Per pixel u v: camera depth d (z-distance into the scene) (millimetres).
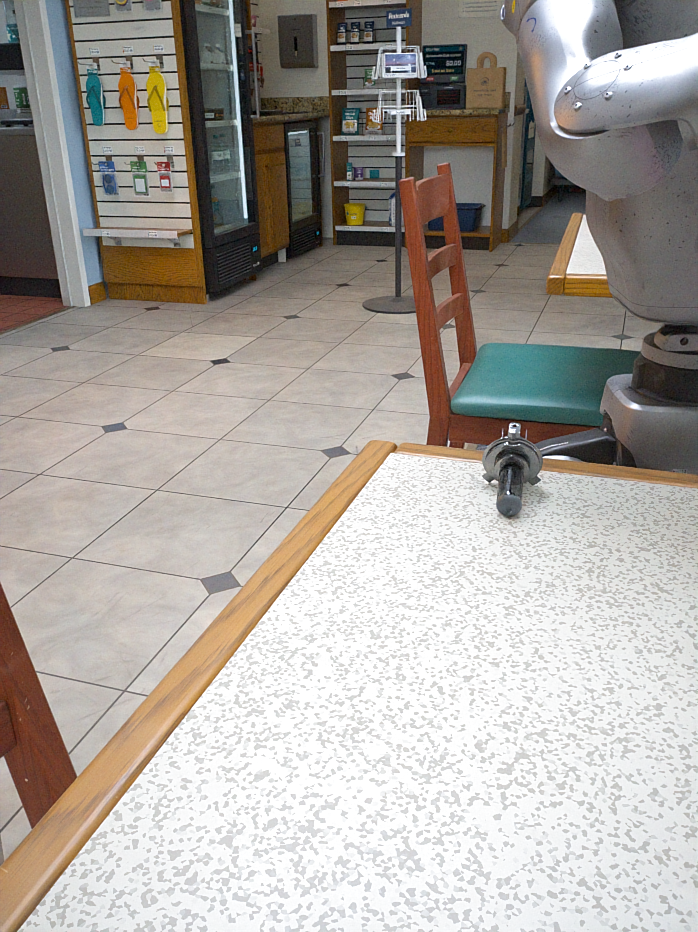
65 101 4217
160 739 378
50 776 667
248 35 5122
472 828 328
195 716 391
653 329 3854
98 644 1711
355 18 5885
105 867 315
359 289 4793
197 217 4353
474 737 374
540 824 329
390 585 492
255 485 2398
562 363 1777
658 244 643
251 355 3611
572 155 501
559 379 1675
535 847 319
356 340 3795
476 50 5731
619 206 646
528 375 1705
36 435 2798
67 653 1686
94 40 4134
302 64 6054
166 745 374
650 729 376
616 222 653
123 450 2660
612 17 539
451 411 1667
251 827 331
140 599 1863
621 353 1837
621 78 473
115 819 336
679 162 613
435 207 1770
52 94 4107
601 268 1351
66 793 349
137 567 1991
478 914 294
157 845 324
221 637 447
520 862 313
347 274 5205
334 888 305
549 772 354
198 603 1843
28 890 306
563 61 525
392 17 3872
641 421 714
